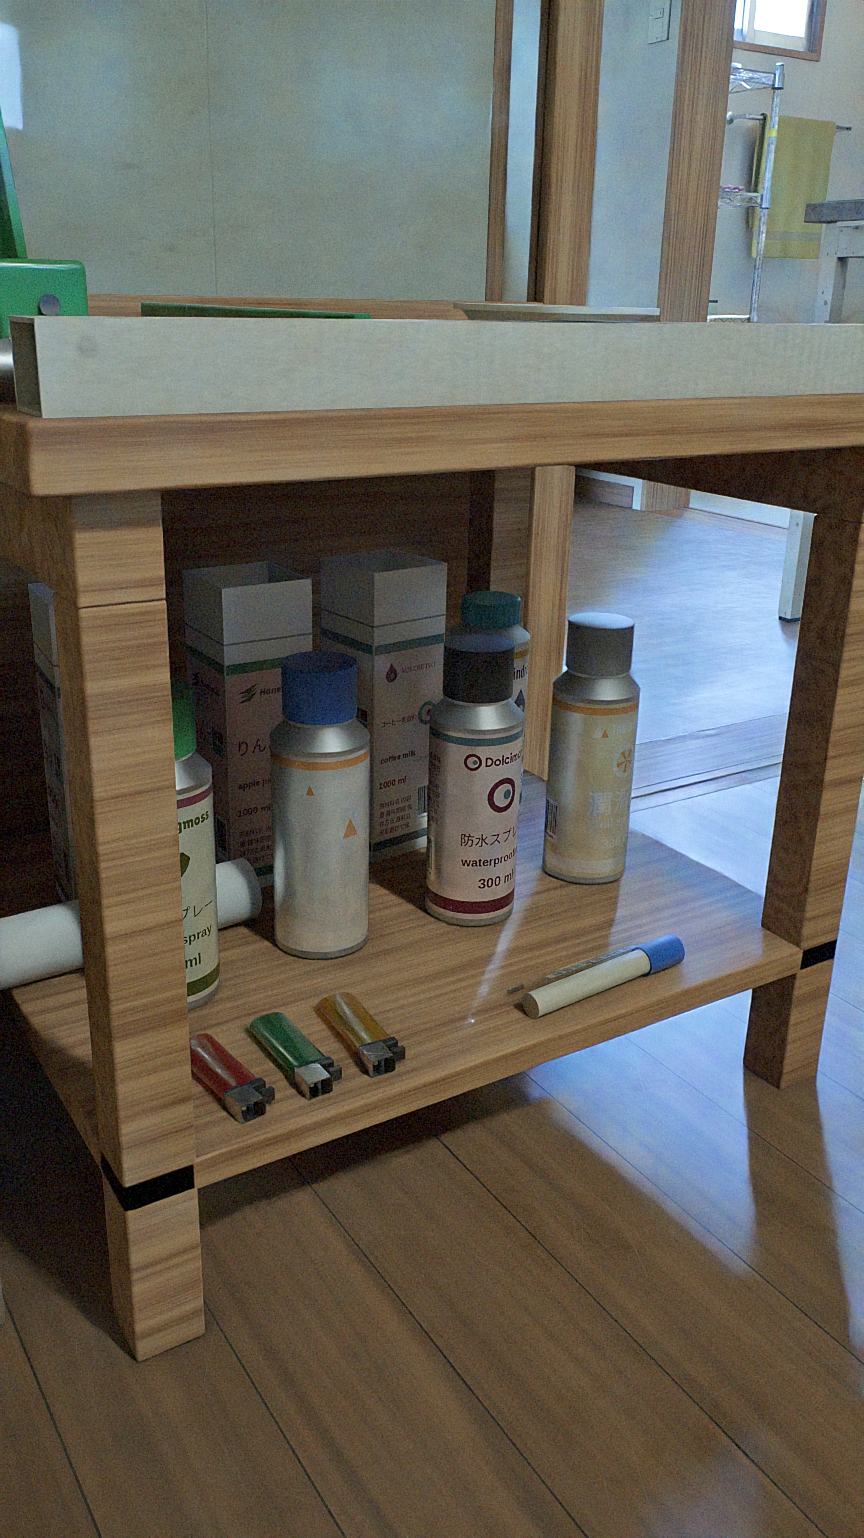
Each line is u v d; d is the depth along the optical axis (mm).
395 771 1015
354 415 567
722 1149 886
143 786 589
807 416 718
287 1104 723
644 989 851
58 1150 870
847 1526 616
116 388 516
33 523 584
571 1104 932
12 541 623
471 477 1164
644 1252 789
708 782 1566
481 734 875
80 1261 771
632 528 3250
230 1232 798
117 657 562
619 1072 971
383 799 1016
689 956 895
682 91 3151
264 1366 699
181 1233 686
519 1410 675
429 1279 764
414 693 1003
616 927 934
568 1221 814
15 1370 693
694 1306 748
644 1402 682
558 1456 649
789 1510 623
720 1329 731
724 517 3445
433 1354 710
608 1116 919
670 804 1487
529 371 620
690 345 668
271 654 923
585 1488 632
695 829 1419
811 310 4654
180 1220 683
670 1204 831
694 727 1755
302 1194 833
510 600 1061
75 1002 820
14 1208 814
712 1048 1005
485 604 1048
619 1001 836
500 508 1147
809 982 928
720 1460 649
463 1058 770
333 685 818
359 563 1019
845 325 724
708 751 1664
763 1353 716
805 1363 709
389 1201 828
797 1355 715
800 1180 857
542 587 1301
